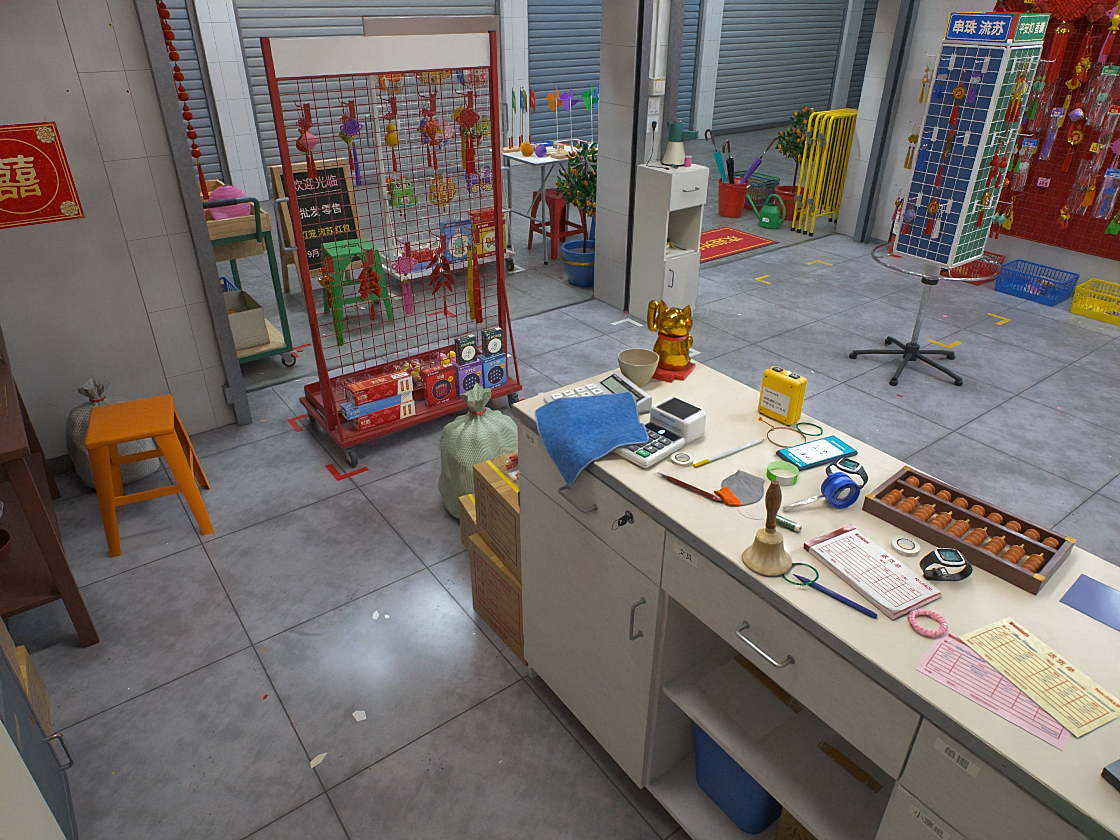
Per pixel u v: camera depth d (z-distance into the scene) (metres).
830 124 5.733
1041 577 1.196
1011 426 3.491
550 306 4.770
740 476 1.479
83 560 2.637
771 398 1.670
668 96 4.193
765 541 1.235
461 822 1.818
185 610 2.429
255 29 6.540
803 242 6.009
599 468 1.526
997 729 0.987
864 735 1.148
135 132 2.784
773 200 6.938
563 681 1.981
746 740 1.519
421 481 3.072
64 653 2.270
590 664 1.825
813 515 1.386
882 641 1.119
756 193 6.770
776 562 1.240
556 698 2.138
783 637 1.232
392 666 2.235
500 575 2.186
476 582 2.351
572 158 4.750
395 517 2.862
